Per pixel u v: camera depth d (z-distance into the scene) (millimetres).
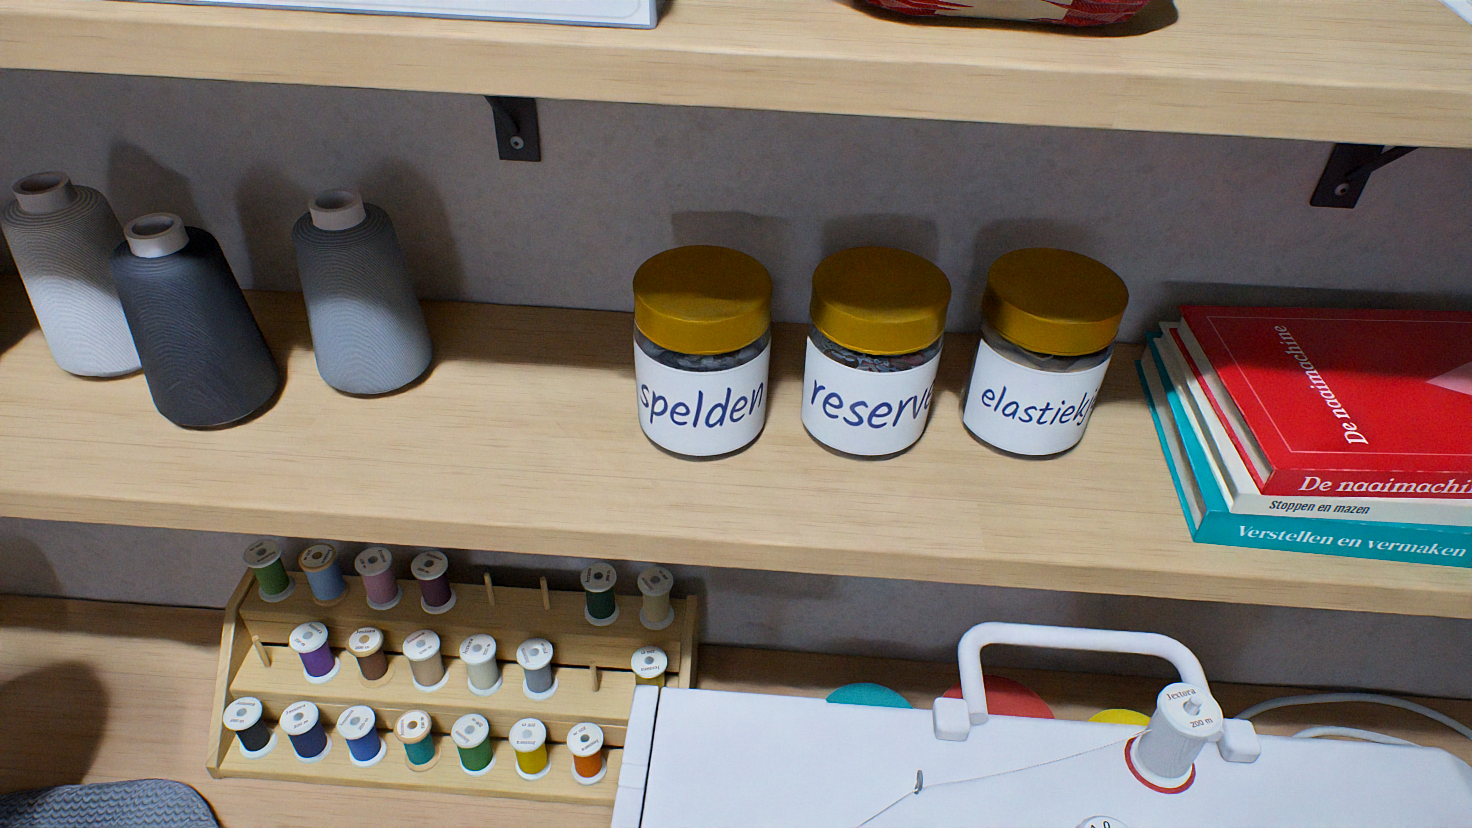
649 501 512
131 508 508
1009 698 784
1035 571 493
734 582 813
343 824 737
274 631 781
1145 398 587
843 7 366
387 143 574
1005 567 493
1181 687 441
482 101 554
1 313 618
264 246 627
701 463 534
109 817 716
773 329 628
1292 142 538
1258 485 476
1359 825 443
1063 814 443
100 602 883
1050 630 502
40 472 515
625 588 827
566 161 574
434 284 637
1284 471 462
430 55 341
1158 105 335
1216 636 817
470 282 635
